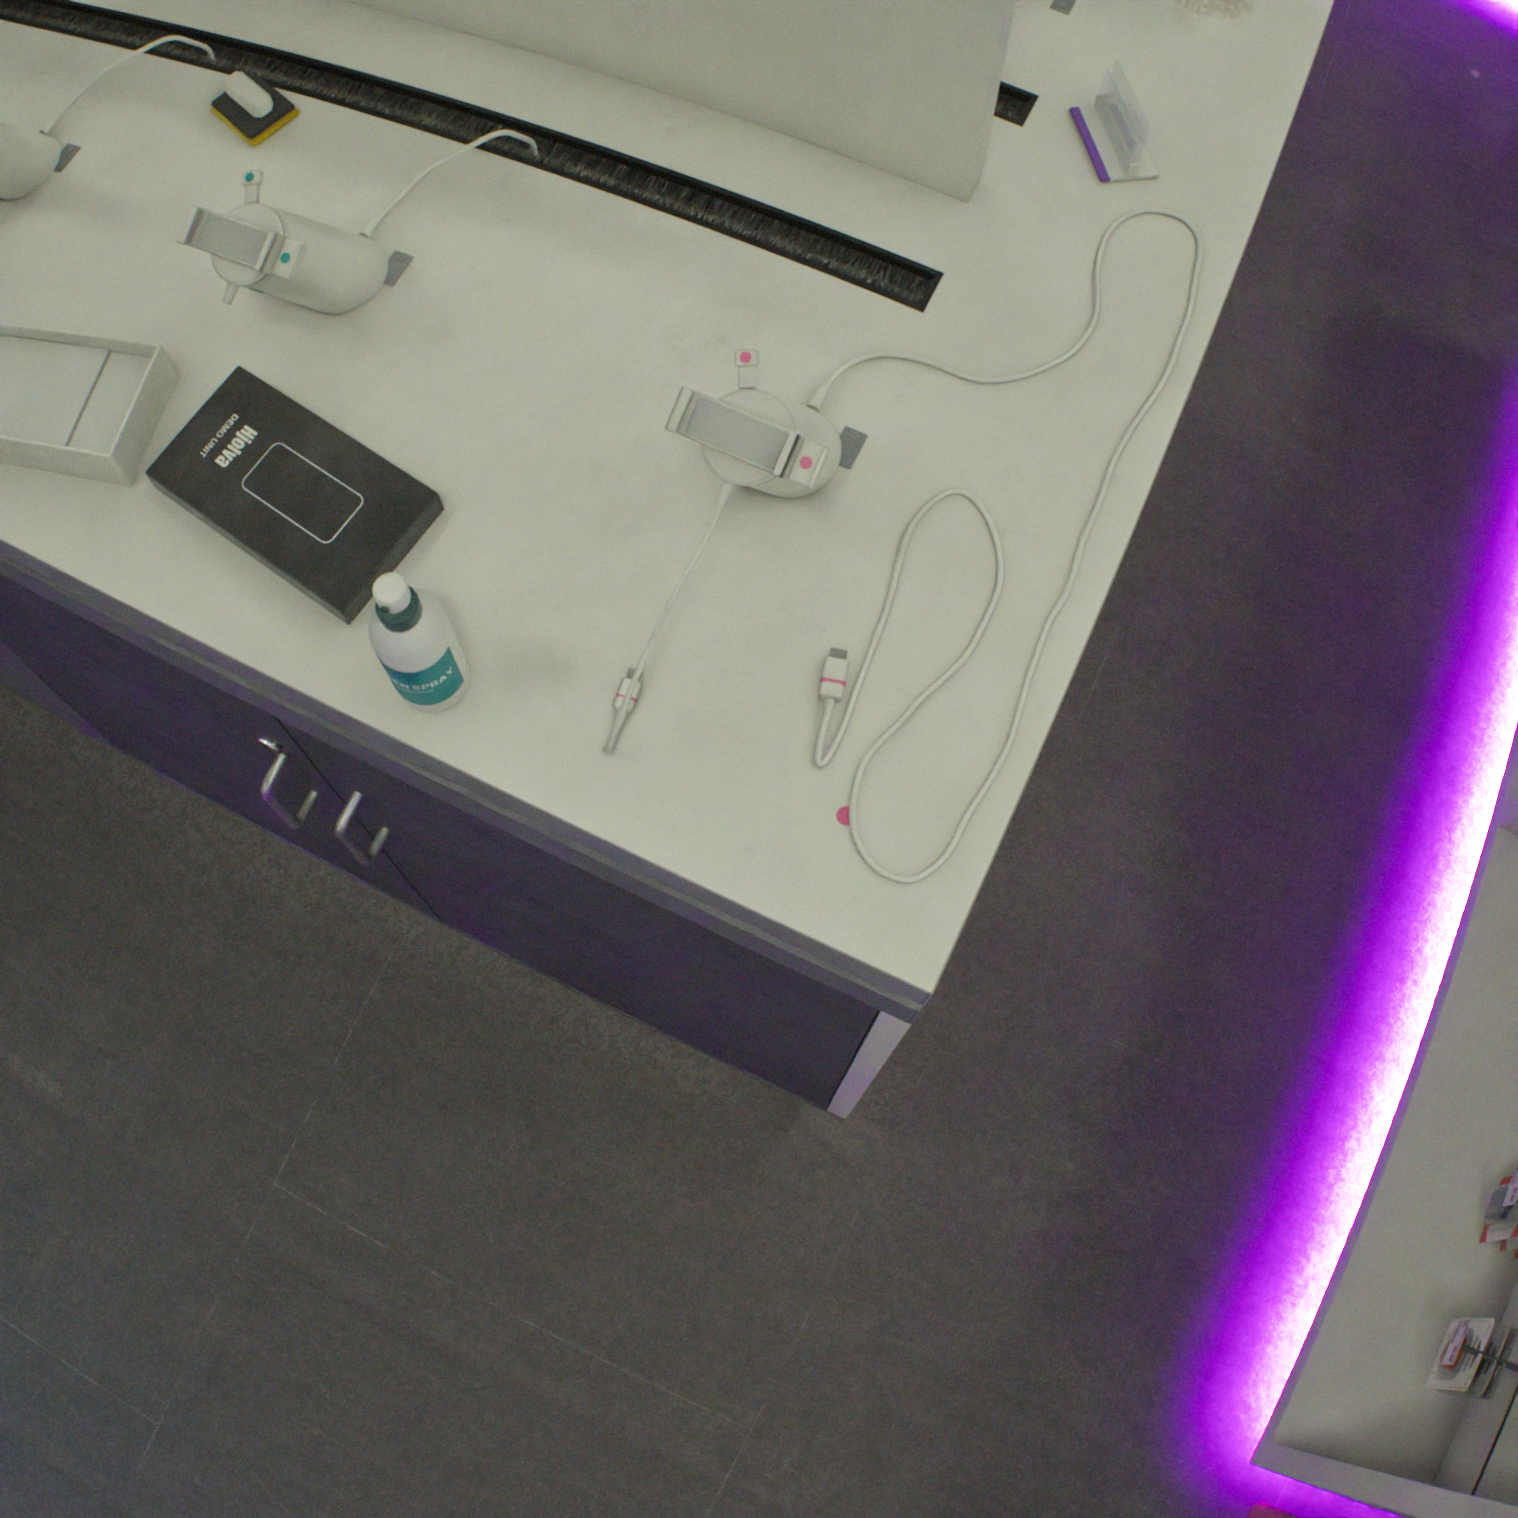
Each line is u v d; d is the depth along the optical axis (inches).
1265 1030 70.73
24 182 41.88
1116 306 41.31
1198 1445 64.78
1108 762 74.64
